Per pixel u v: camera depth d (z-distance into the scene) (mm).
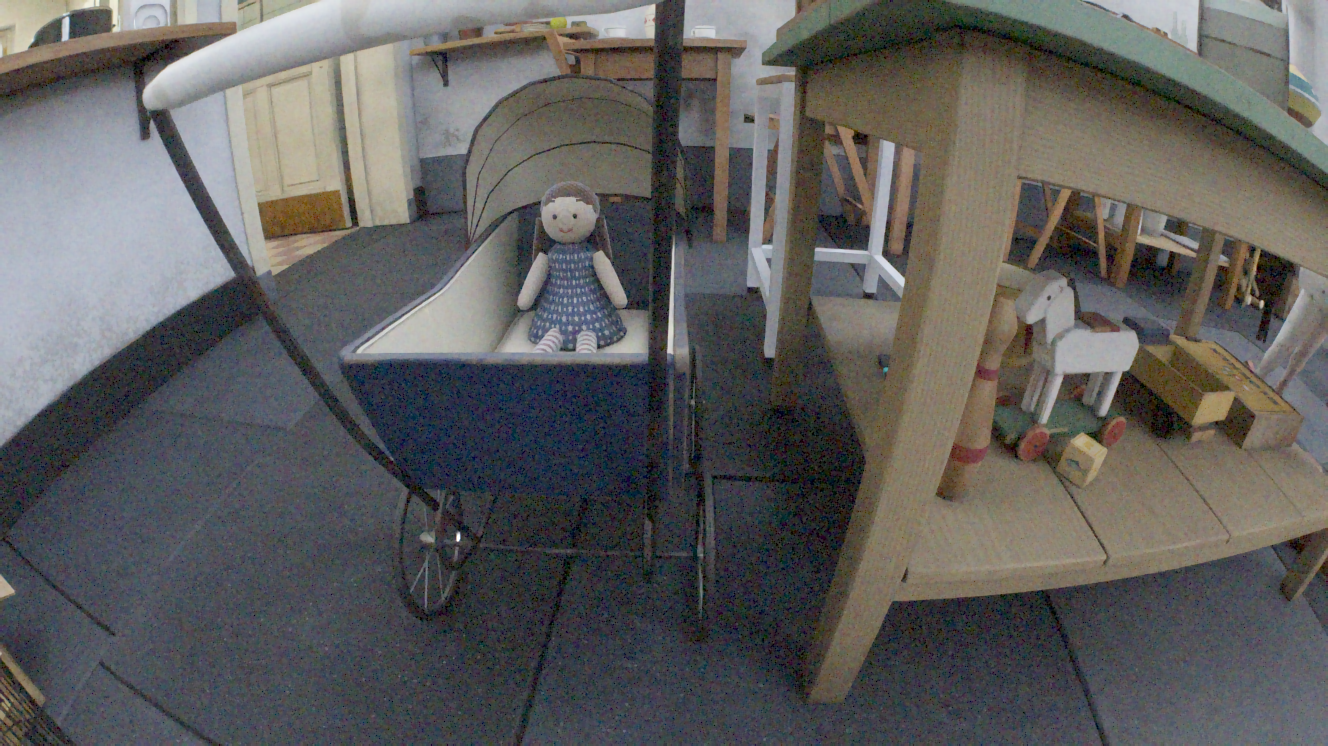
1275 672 349
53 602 444
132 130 841
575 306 630
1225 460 476
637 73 1722
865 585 401
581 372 359
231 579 595
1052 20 168
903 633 575
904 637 570
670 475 450
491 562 682
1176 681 418
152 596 531
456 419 400
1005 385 657
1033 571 393
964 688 496
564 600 634
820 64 611
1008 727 441
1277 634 399
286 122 2171
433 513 758
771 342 1125
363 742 436
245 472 808
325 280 1744
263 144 2222
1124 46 164
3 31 1128
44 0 1400
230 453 849
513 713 494
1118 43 164
